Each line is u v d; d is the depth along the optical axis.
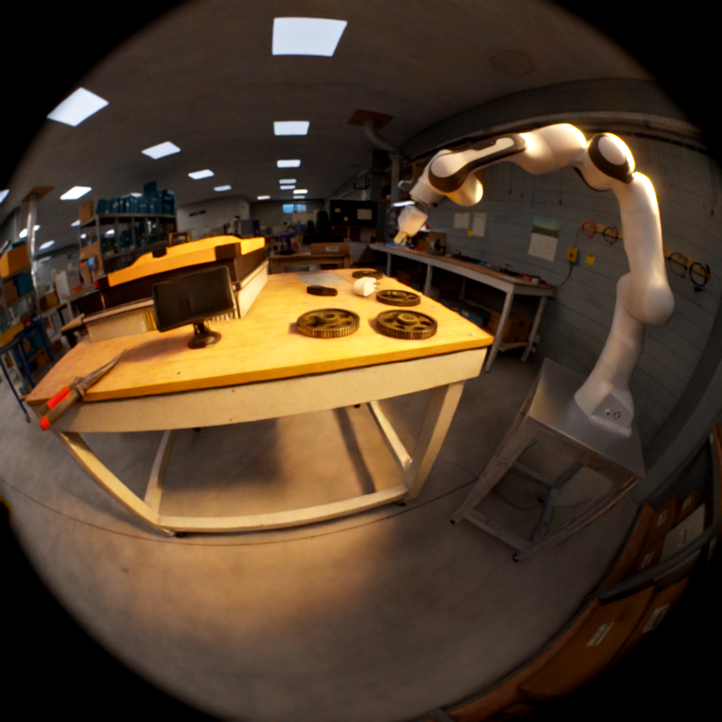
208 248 0.345
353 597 0.485
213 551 0.536
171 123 1.193
